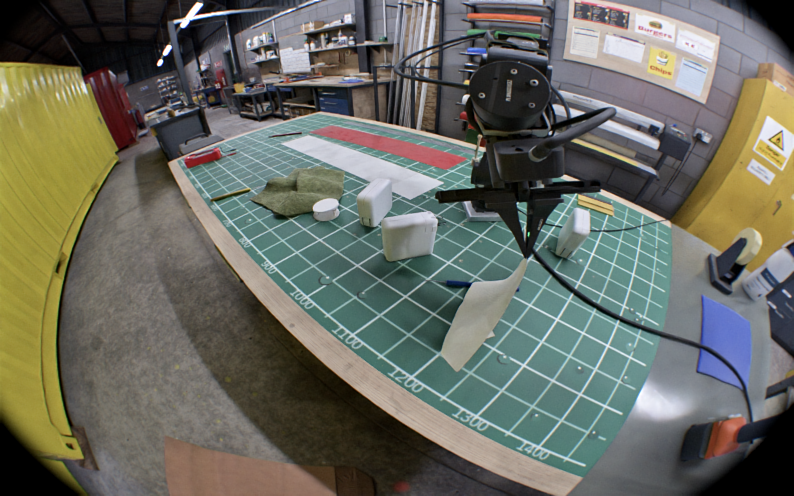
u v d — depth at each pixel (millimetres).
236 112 5442
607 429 171
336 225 510
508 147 175
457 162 720
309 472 581
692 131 1041
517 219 249
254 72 4505
